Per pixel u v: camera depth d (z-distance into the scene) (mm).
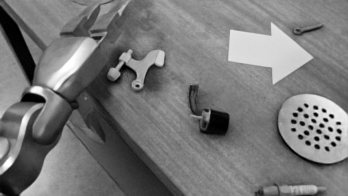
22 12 549
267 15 583
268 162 431
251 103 480
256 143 445
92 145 1167
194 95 467
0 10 1011
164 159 424
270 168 427
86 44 395
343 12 601
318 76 515
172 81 492
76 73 379
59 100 368
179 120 457
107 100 467
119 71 496
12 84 1484
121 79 488
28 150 341
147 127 447
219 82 496
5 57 1564
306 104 476
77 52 389
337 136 459
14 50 1151
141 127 447
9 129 347
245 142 445
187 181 410
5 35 1093
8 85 1480
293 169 428
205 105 473
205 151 434
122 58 492
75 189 1248
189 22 561
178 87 487
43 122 352
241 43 541
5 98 1443
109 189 1257
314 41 556
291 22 578
